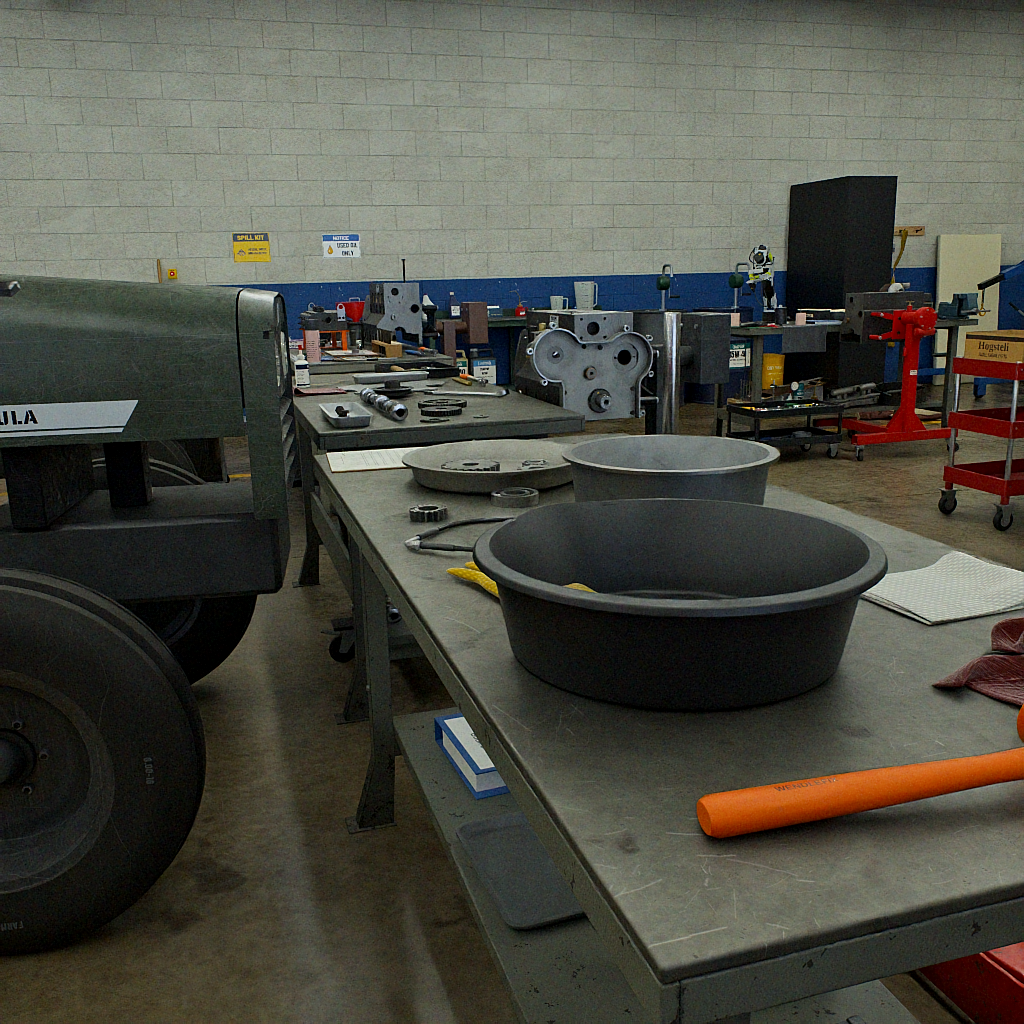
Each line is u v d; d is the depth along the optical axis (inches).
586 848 25.83
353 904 77.69
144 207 313.65
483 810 72.88
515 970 55.99
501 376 360.22
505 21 333.13
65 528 83.13
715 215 370.60
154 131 309.71
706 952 21.77
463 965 70.49
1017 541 174.72
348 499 67.73
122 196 311.13
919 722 32.49
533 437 108.78
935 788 26.83
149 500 90.50
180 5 304.13
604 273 362.96
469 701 36.54
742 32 357.98
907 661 37.54
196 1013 66.49
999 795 27.91
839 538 39.98
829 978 22.82
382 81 325.99
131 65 303.86
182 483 110.81
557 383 119.56
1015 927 24.26
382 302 208.23
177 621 115.55
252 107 316.34
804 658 33.71
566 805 27.95
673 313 69.84
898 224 394.15
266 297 82.22
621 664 33.23
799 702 34.22
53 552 83.23
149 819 70.42
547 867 65.39
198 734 72.07
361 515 63.03
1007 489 179.26
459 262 346.58
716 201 369.48
